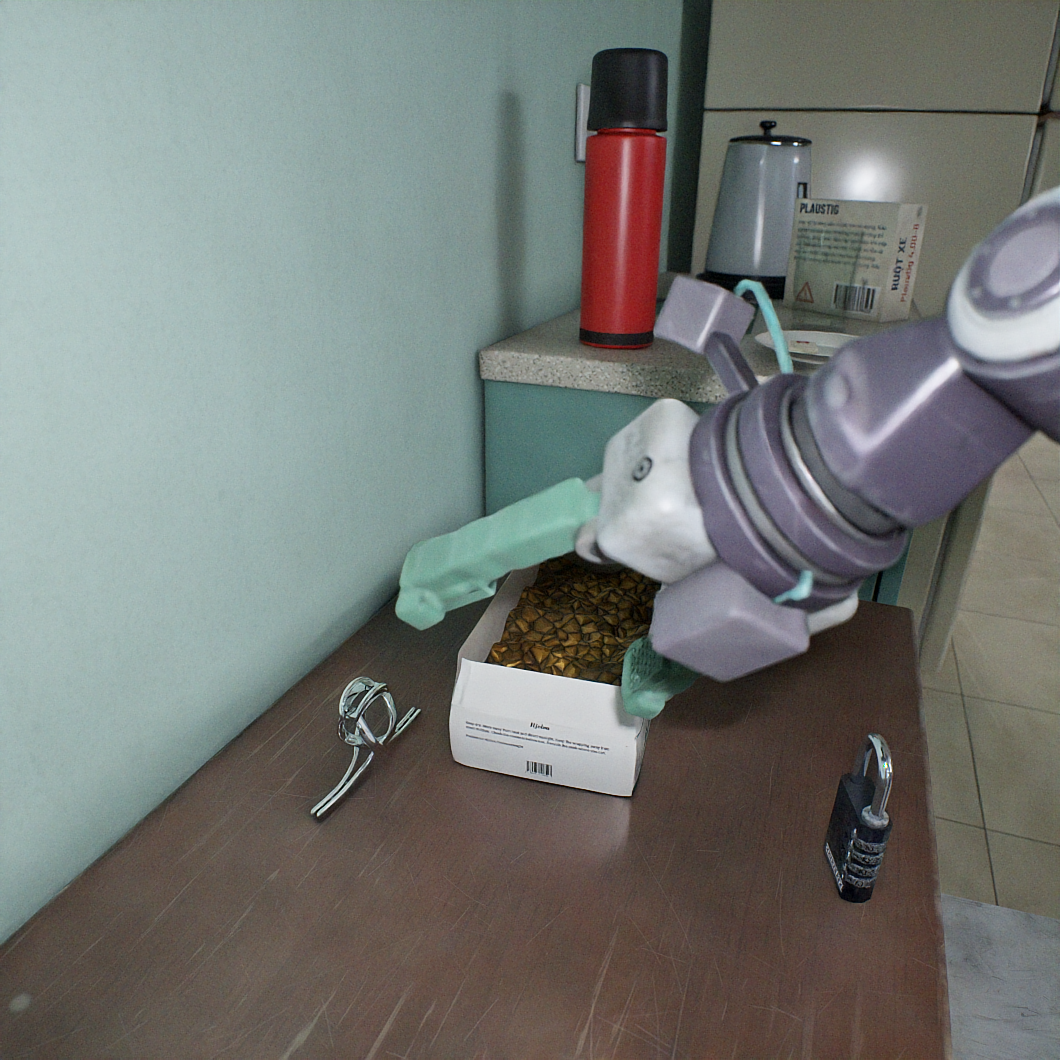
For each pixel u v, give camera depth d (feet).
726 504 0.692
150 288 1.285
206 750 1.608
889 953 1.184
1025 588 6.600
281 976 1.144
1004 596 6.468
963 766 4.542
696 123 5.051
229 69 1.354
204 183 1.351
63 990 1.107
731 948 1.197
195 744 1.573
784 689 1.828
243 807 1.463
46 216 1.087
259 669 1.733
